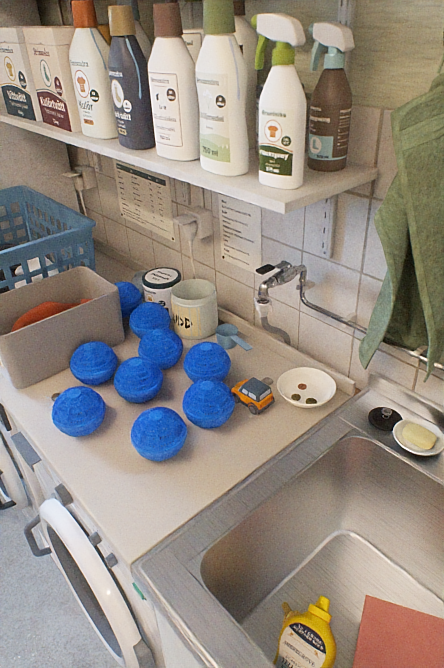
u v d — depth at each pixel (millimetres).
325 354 1161
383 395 1051
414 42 742
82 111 1120
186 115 891
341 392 1064
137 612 998
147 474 901
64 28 1095
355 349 1081
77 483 890
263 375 1123
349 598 967
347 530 1086
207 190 1255
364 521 1048
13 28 1224
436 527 901
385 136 835
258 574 919
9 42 1268
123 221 1660
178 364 1171
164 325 1218
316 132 815
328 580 999
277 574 974
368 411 1013
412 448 919
